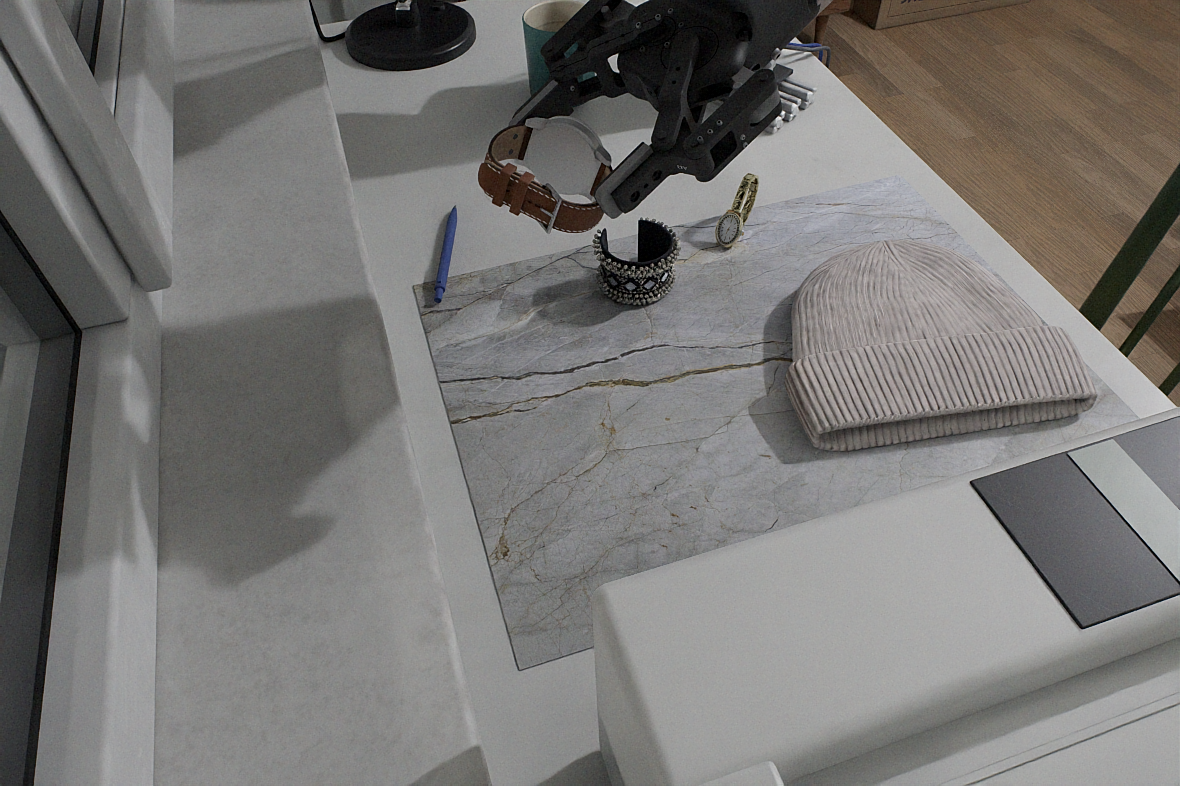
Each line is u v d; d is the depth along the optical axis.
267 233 0.675
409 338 0.749
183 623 0.455
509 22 1.143
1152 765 0.341
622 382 0.707
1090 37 2.584
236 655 0.442
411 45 1.066
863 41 2.601
